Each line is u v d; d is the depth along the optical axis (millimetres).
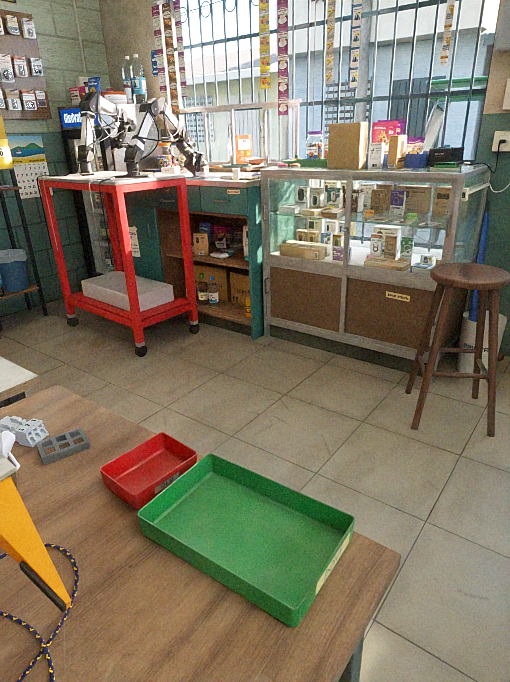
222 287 3084
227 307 3027
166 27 2988
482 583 1265
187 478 553
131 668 376
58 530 512
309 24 2596
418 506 1529
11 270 3069
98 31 3399
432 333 2206
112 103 3053
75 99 3231
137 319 2532
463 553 1355
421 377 2322
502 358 2460
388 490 1601
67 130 3381
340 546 452
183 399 2196
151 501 507
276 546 481
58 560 475
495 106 2144
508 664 1072
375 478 1658
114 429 686
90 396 2248
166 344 2785
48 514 534
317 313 2547
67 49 3250
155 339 2859
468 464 1714
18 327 3112
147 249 3065
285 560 465
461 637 1132
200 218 3229
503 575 1285
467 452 1776
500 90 2111
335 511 490
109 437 668
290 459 1769
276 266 2599
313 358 2552
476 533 1421
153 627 407
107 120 3050
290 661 378
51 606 428
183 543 453
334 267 2375
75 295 3003
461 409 2047
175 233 3073
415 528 1445
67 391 794
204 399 2190
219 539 492
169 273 3112
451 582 1270
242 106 2978
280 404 2130
